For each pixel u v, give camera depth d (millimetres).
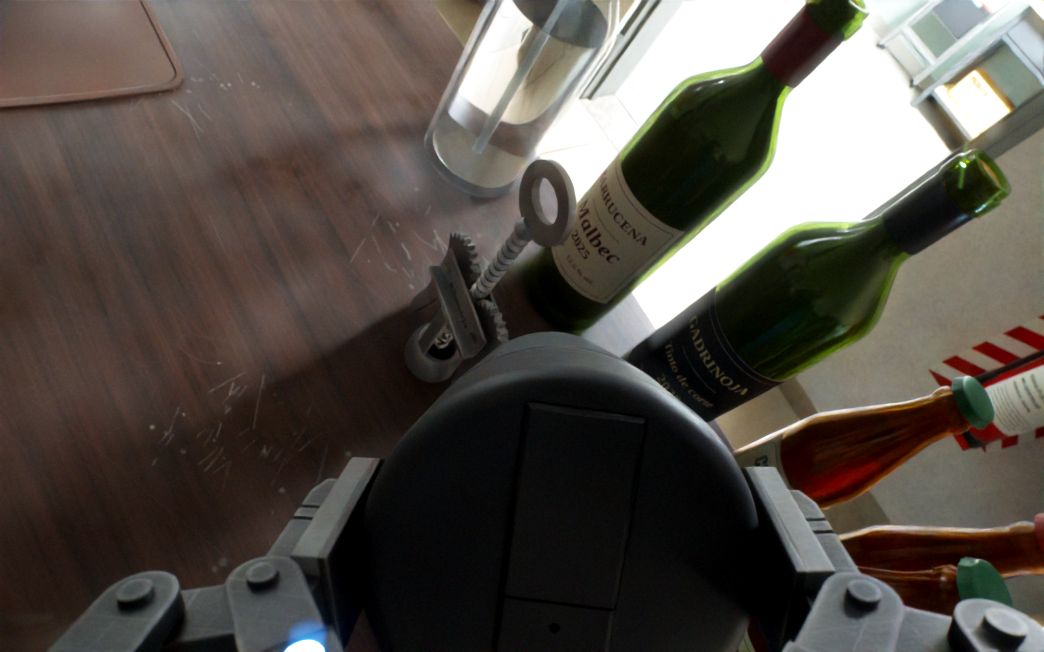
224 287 383
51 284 334
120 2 440
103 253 355
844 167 3013
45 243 342
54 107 382
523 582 108
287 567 94
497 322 342
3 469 285
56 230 348
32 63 386
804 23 292
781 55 306
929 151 3821
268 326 386
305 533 105
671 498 108
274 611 85
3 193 343
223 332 370
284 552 105
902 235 288
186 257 380
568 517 107
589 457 107
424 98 546
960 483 1611
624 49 2024
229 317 376
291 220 428
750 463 416
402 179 492
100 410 317
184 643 85
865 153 3244
